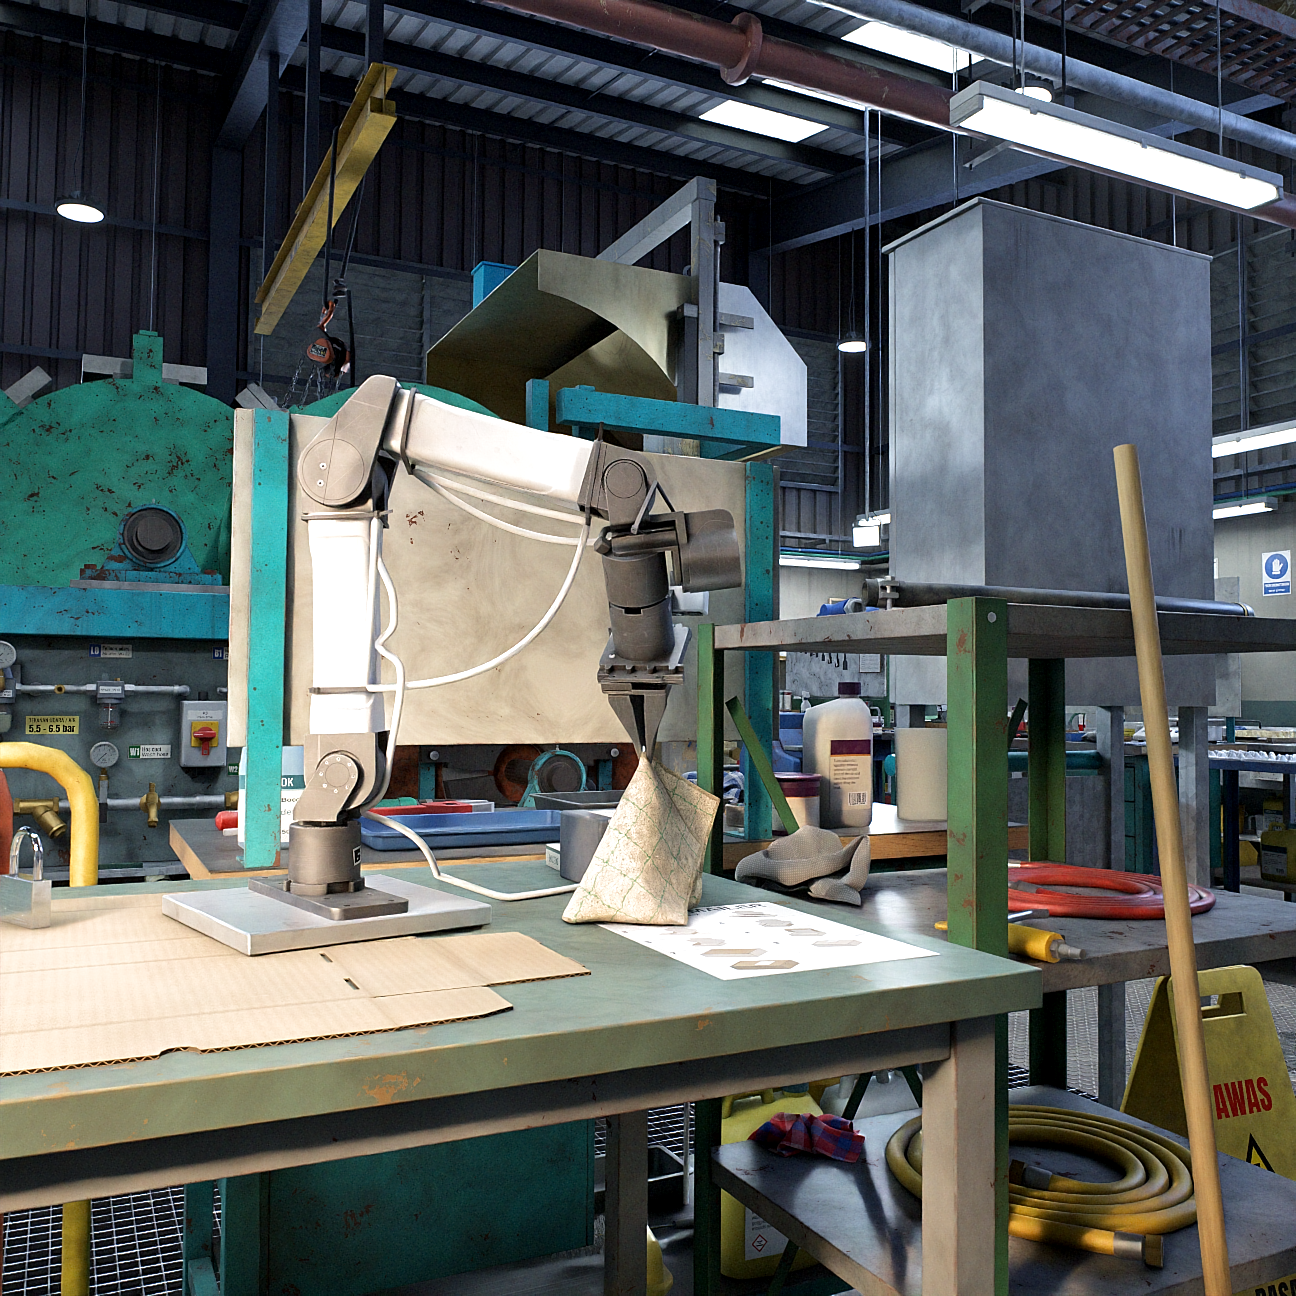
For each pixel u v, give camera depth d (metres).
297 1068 0.650
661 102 9.417
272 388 9.756
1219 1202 1.095
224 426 3.486
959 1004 0.857
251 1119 0.638
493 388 5.276
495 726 1.518
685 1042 0.757
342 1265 1.478
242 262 9.704
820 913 1.115
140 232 9.386
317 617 1.037
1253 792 8.143
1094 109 7.819
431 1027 0.725
